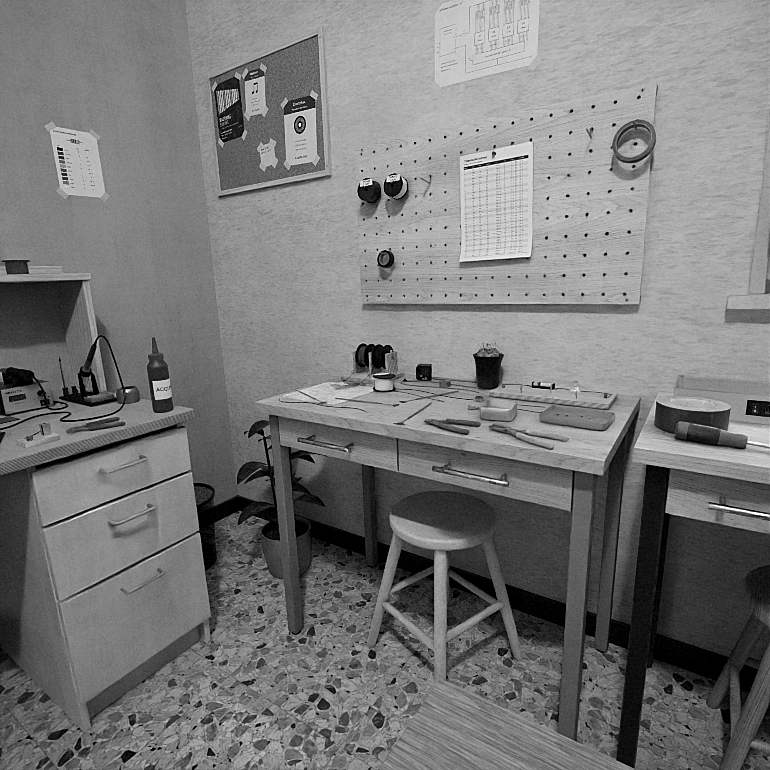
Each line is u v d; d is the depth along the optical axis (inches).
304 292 72.34
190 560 54.44
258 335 79.93
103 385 61.74
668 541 50.88
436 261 58.16
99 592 46.15
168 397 51.04
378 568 72.48
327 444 47.06
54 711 49.47
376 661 54.84
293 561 57.26
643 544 35.36
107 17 64.99
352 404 50.23
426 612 62.61
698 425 33.56
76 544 43.96
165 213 74.78
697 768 41.63
